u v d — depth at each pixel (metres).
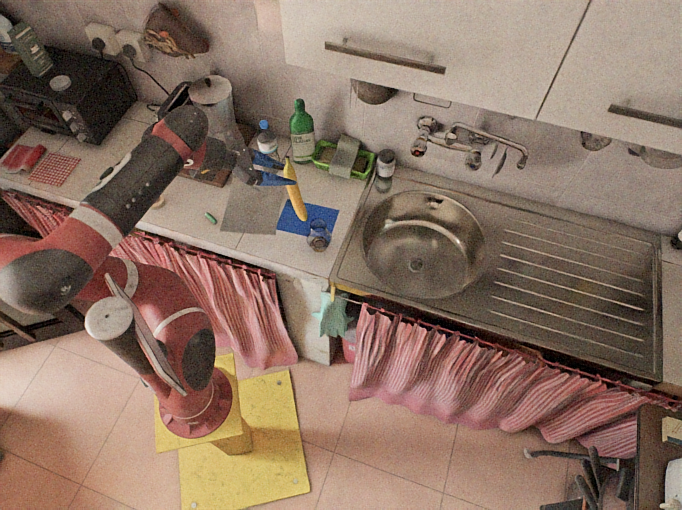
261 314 1.717
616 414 1.371
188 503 1.807
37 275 0.697
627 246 1.430
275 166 1.234
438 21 0.760
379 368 1.804
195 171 1.091
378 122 1.469
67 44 1.656
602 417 1.441
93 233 0.752
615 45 0.695
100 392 2.045
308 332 1.817
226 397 1.332
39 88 1.523
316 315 1.599
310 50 0.892
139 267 1.073
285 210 1.503
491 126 1.336
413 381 1.777
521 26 0.720
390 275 1.556
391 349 1.628
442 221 1.626
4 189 1.665
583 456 1.646
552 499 1.816
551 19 0.696
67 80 1.526
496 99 0.843
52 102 1.504
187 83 1.547
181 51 1.386
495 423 1.943
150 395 2.038
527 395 1.568
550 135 1.292
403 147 1.522
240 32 1.360
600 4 0.656
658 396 1.243
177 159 0.869
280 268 1.421
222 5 1.303
